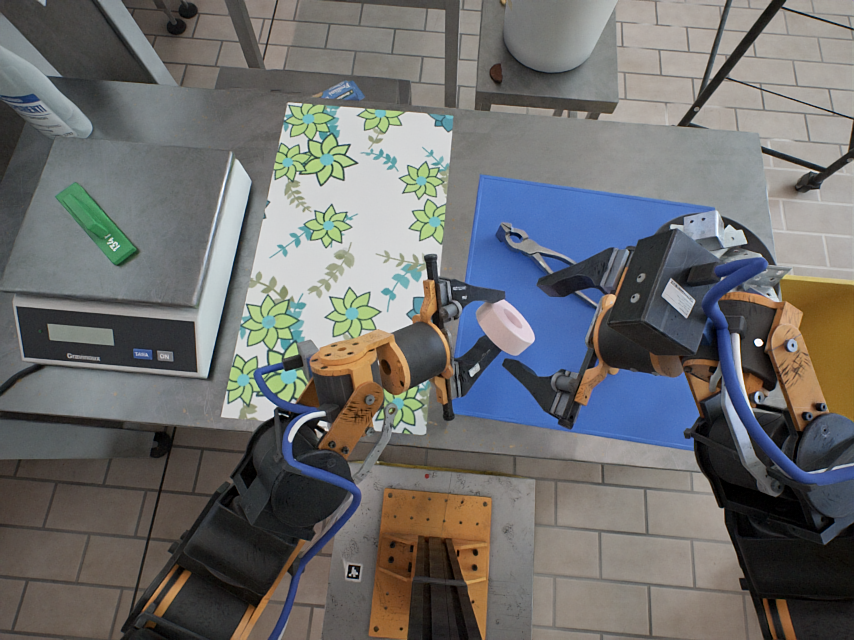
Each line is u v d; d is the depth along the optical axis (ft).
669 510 4.201
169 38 5.671
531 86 3.512
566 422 1.248
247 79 3.575
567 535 4.130
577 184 2.329
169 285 1.840
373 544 2.675
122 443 3.617
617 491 4.242
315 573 4.016
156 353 1.925
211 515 1.104
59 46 2.786
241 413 1.982
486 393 2.019
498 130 2.415
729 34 5.809
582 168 2.356
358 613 2.574
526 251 2.138
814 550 0.951
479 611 2.556
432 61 5.625
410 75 5.560
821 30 5.848
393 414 1.295
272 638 1.170
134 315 1.886
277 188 2.297
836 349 3.114
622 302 0.932
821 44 5.783
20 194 2.271
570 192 2.311
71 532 4.083
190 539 1.098
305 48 5.655
